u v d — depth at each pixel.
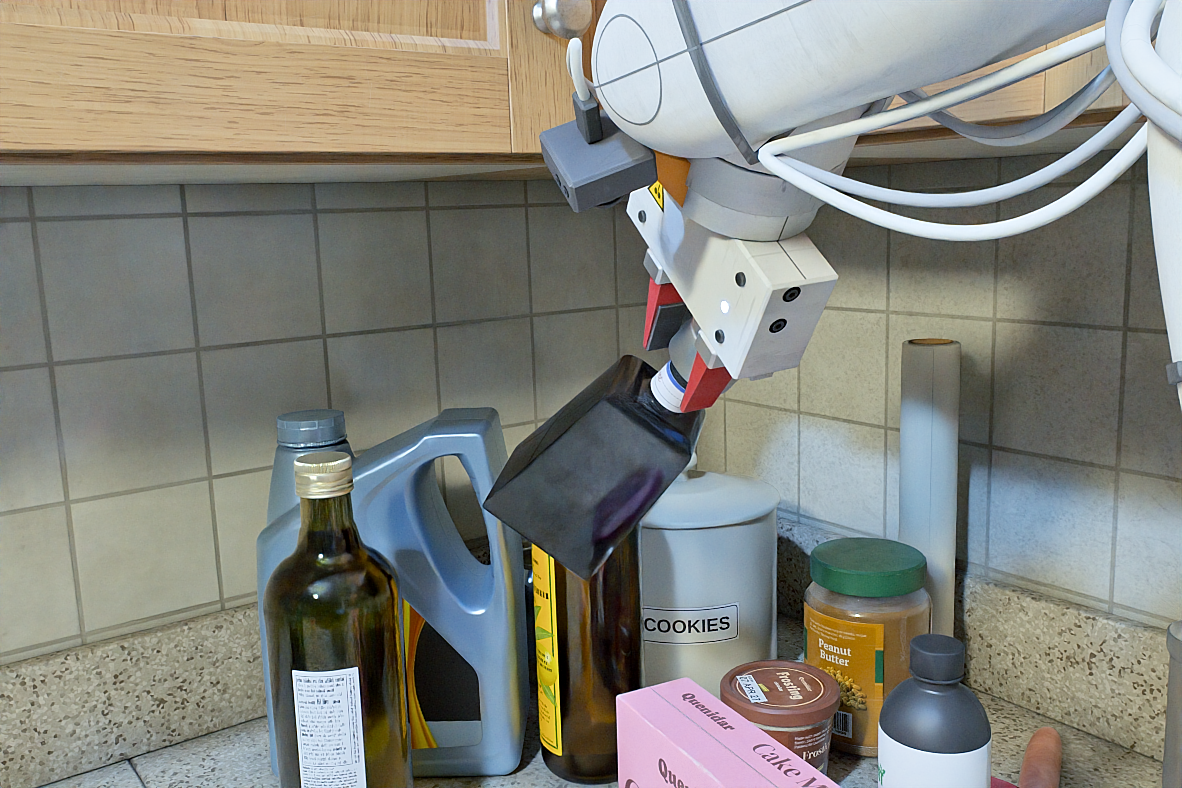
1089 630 0.818
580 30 0.619
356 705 0.636
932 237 0.296
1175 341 0.170
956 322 0.894
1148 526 0.783
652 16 0.337
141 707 0.842
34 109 0.483
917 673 0.506
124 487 0.827
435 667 0.780
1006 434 0.869
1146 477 0.780
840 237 0.983
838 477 1.023
